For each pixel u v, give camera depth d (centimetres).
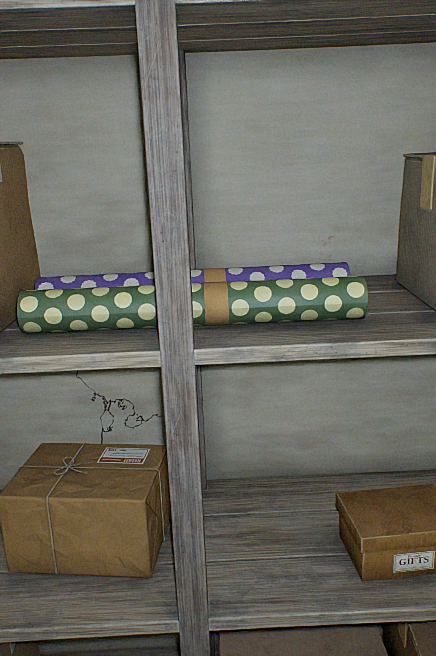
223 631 116.7
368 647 111.9
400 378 112.6
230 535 100.3
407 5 67.3
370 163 101.4
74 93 97.2
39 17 65.6
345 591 87.1
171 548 97.7
